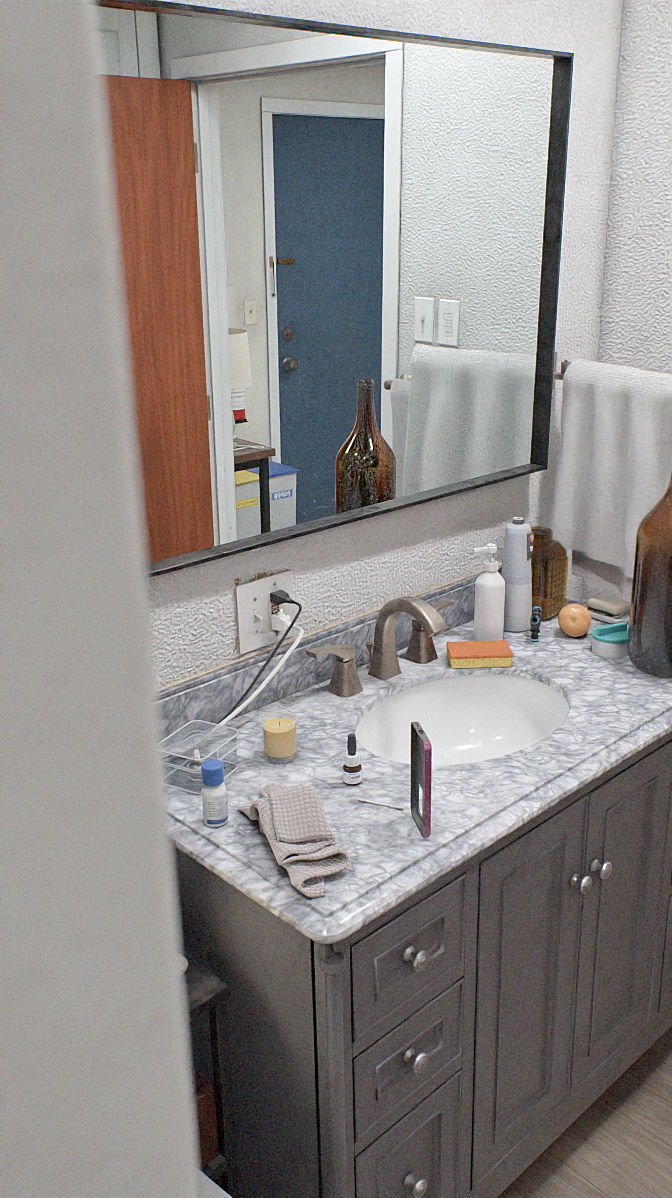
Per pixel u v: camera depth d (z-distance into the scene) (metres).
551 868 1.721
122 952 0.122
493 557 2.105
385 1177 1.592
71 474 0.102
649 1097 2.162
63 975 0.117
